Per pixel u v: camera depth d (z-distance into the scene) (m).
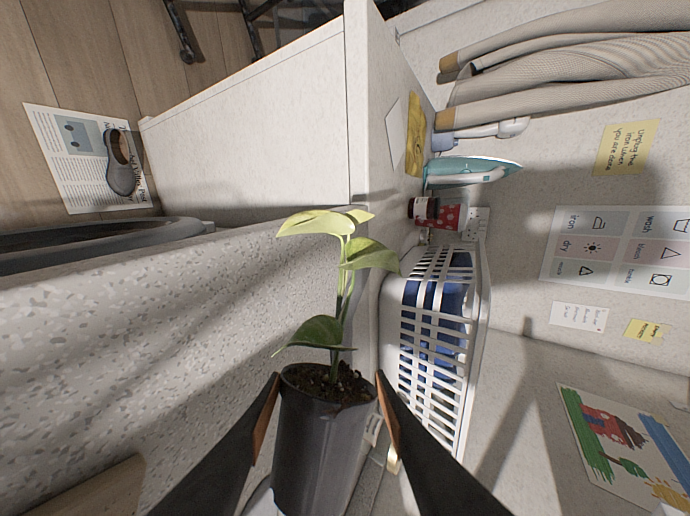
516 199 0.809
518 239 0.839
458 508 0.057
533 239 0.814
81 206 0.661
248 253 0.175
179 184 0.709
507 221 0.841
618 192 0.673
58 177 0.618
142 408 0.125
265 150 0.463
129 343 0.117
